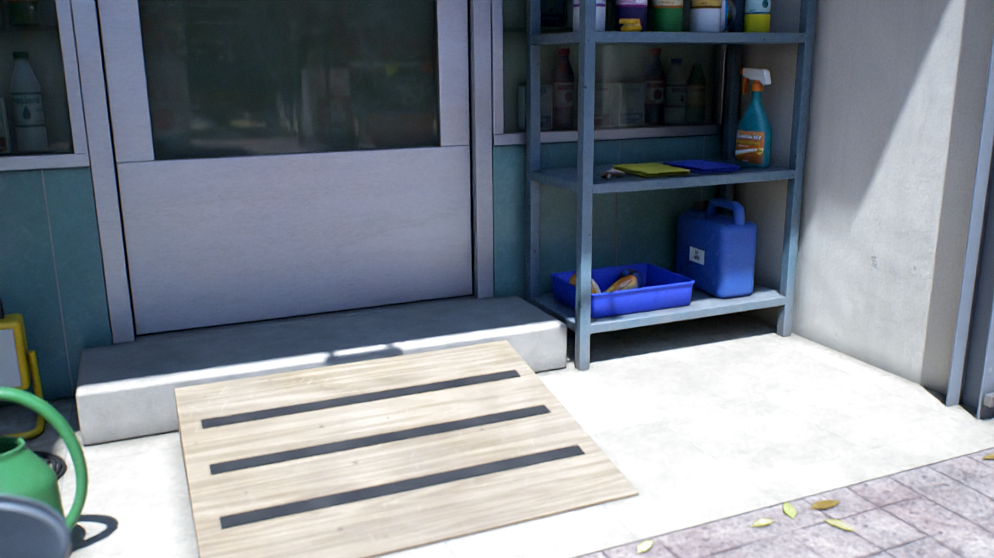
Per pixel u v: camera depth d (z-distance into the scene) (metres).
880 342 2.198
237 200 2.142
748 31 2.306
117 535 1.459
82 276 2.011
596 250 2.556
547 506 1.526
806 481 1.626
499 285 2.453
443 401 1.817
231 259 2.169
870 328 2.224
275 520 1.446
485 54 2.282
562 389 2.088
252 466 1.570
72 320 2.024
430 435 1.701
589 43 2.013
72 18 1.887
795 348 2.366
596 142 2.474
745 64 2.560
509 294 2.473
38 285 1.978
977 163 1.828
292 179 2.184
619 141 2.503
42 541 0.884
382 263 2.330
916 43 2.003
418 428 1.716
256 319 2.228
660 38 2.086
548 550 1.406
